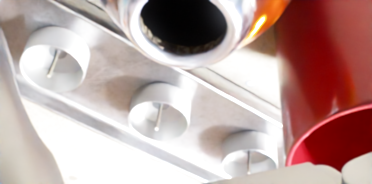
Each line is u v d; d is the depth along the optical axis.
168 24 0.255
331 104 0.215
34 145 0.059
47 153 0.062
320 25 0.248
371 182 0.075
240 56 0.322
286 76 0.254
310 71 0.235
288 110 0.241
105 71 0.333
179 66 0.207
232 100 0.328
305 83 0.234
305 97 0.230
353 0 0.249
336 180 0.083
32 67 0.325
